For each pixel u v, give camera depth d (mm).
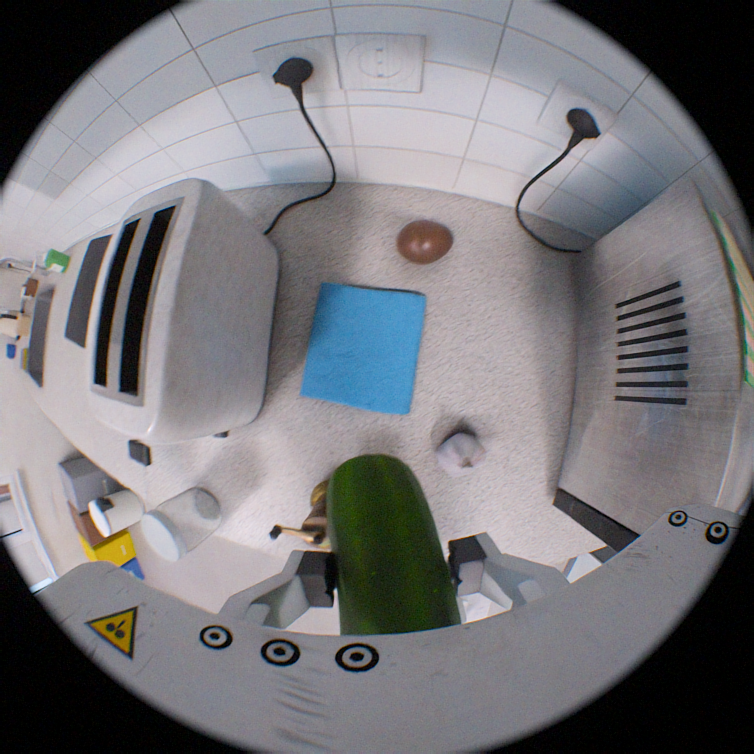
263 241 290
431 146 265
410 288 343
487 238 342
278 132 251
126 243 182
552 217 333
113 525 909
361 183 357
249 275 262
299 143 277
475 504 322
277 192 364
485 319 336
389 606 56
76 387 376
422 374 336
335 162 320
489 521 319
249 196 367
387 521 75
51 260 320
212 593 1209
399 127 239
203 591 1213
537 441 322
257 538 335
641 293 177
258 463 341
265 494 338
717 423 58
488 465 325
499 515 319
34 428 640
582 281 297
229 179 347
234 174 335
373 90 182
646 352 172
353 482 86
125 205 344
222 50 87
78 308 388
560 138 174
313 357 333
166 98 127
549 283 333
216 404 226
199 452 347
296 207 360
